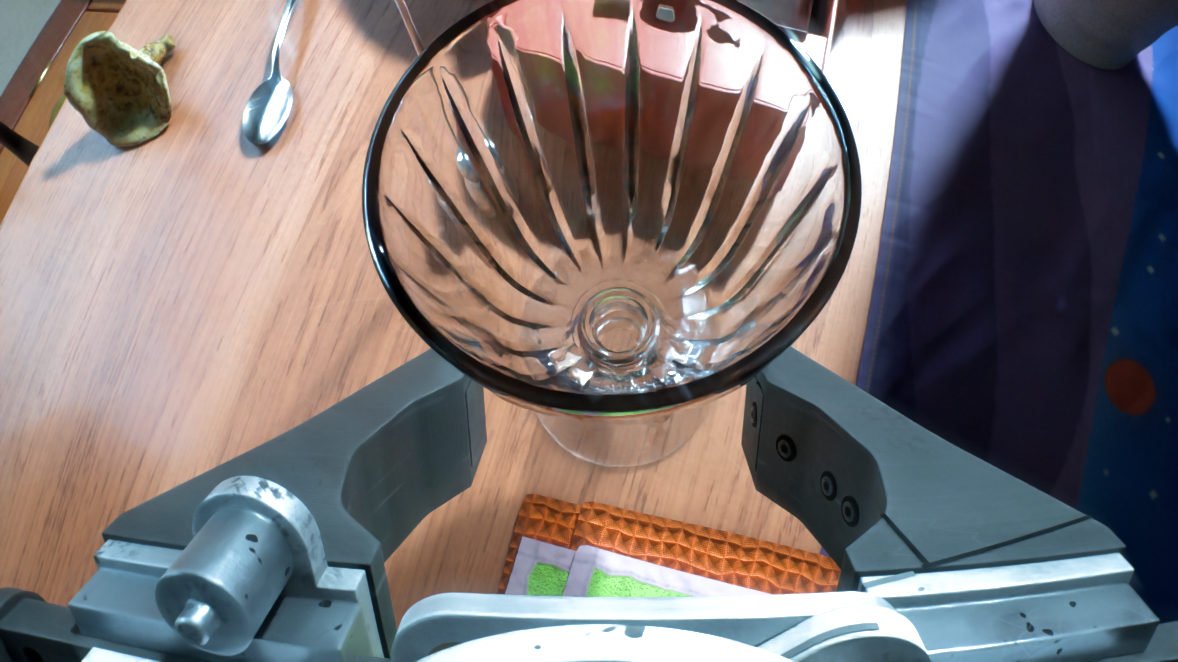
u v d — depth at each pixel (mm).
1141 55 308
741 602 60
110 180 318
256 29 340
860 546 85
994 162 292
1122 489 246
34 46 779
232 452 273
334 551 84
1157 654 69
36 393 286
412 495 128
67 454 276
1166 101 299
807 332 275
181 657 74
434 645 60
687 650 51
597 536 252
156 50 327
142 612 73
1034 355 265
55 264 306
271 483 78
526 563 249
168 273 299
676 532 250
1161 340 263
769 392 134
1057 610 73
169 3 353
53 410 283
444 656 54
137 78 308
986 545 82
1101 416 256
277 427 275
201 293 295
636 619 58
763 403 138
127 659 71
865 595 60
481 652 52
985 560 80
